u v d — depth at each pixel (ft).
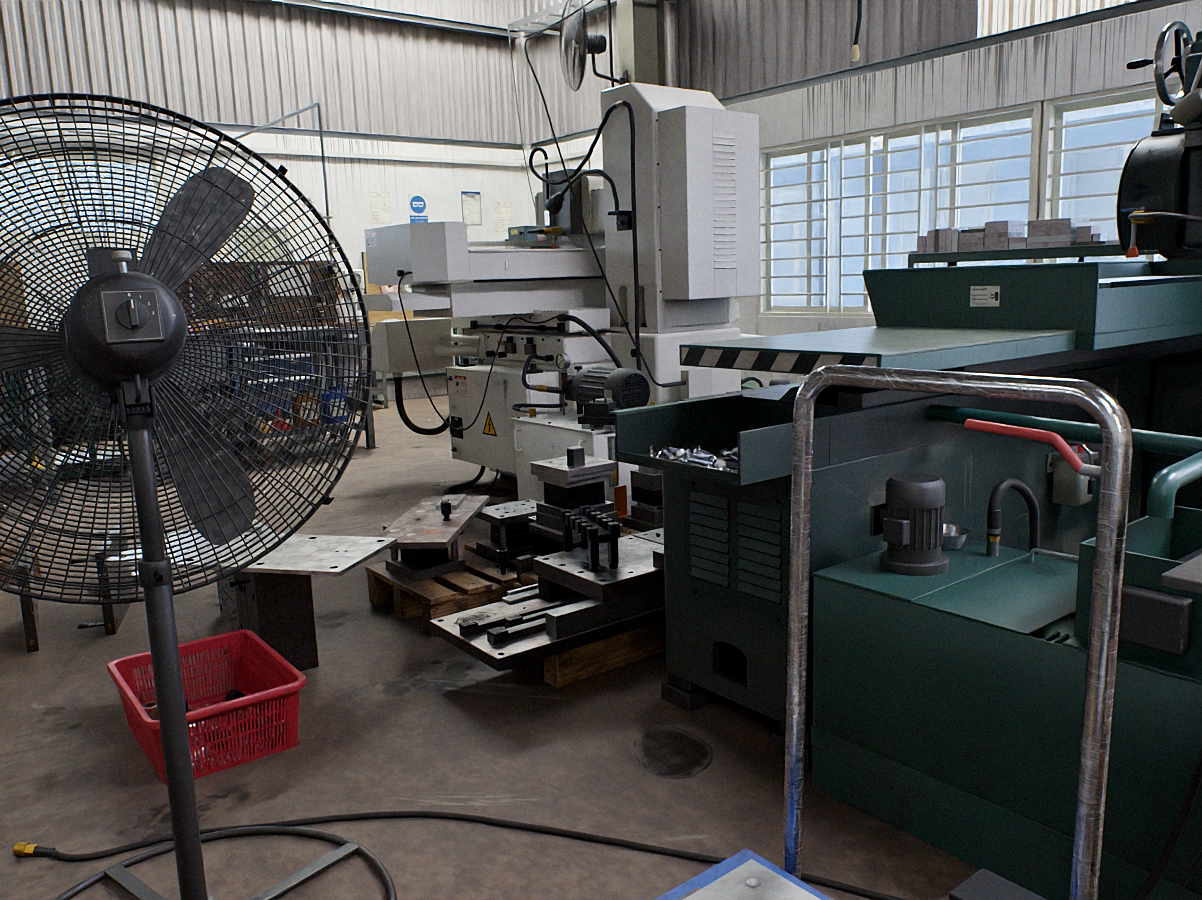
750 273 15.579
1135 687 4.955
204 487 5.454
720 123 14.791
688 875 5.891
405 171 30.170
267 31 27.539
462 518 10.821
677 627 8.026
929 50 20.709
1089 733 3.243
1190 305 8.803
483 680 8.886
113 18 25.103
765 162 24.911
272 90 27.813
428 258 14.760
